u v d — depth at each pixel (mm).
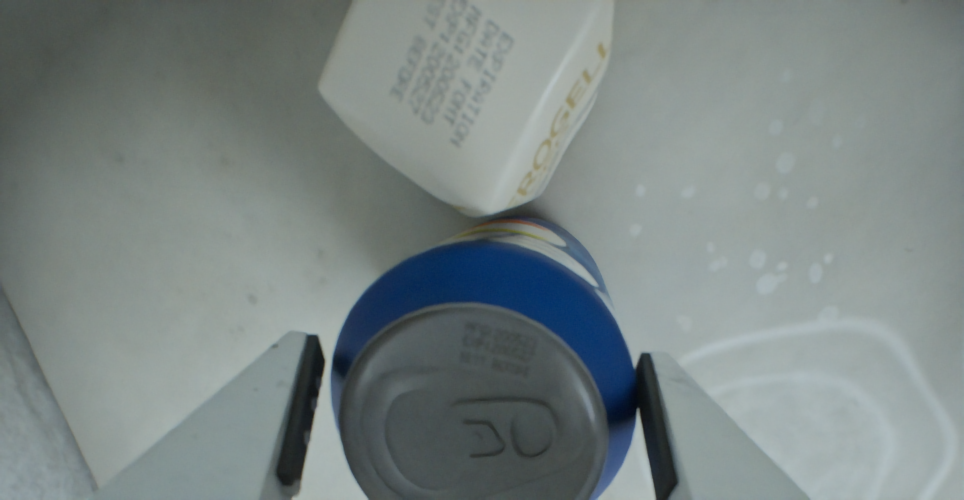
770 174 179
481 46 85
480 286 91
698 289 197
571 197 185
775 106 170
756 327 203
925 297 195
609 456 106
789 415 219
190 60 171
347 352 100
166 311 210
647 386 107
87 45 170
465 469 102
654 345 208
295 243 196
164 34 168
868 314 199
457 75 87
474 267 94
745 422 222
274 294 205
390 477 105
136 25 167
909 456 226
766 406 218
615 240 191
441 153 92
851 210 183
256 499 81
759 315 201
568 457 101
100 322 214
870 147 174
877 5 157
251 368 96
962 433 220
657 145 176
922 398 213
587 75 93
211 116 178
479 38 85
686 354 209
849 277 193
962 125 170
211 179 187
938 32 159
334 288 203
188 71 173
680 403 103
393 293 95
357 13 84
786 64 165
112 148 184
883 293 195
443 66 86
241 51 169
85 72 174
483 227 137
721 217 186
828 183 179
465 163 93
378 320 95
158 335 215
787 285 195
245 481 82
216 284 205
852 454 226
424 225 191
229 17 165
